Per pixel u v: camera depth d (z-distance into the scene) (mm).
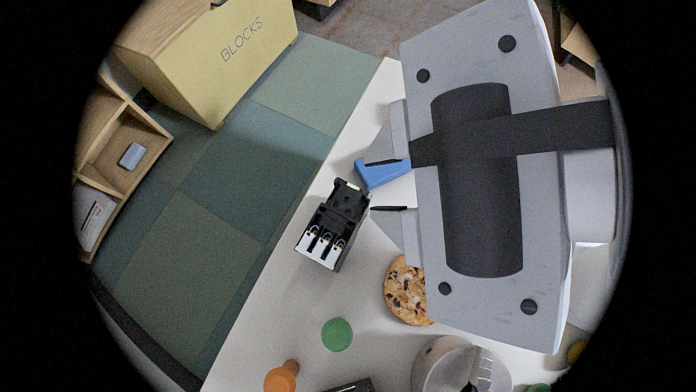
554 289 76
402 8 1242
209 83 810
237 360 274
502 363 225
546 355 270
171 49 624
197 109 816
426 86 104
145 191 882
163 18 629
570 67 1120
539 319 80
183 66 688
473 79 89
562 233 74
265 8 860
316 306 297
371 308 297
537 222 79
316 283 307
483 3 81
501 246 80
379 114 394
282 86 1046
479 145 78
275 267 313
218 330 721
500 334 91
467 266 86
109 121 642
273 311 295
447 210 92
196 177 901
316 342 283
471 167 82
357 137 379
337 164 363
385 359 276
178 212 854
